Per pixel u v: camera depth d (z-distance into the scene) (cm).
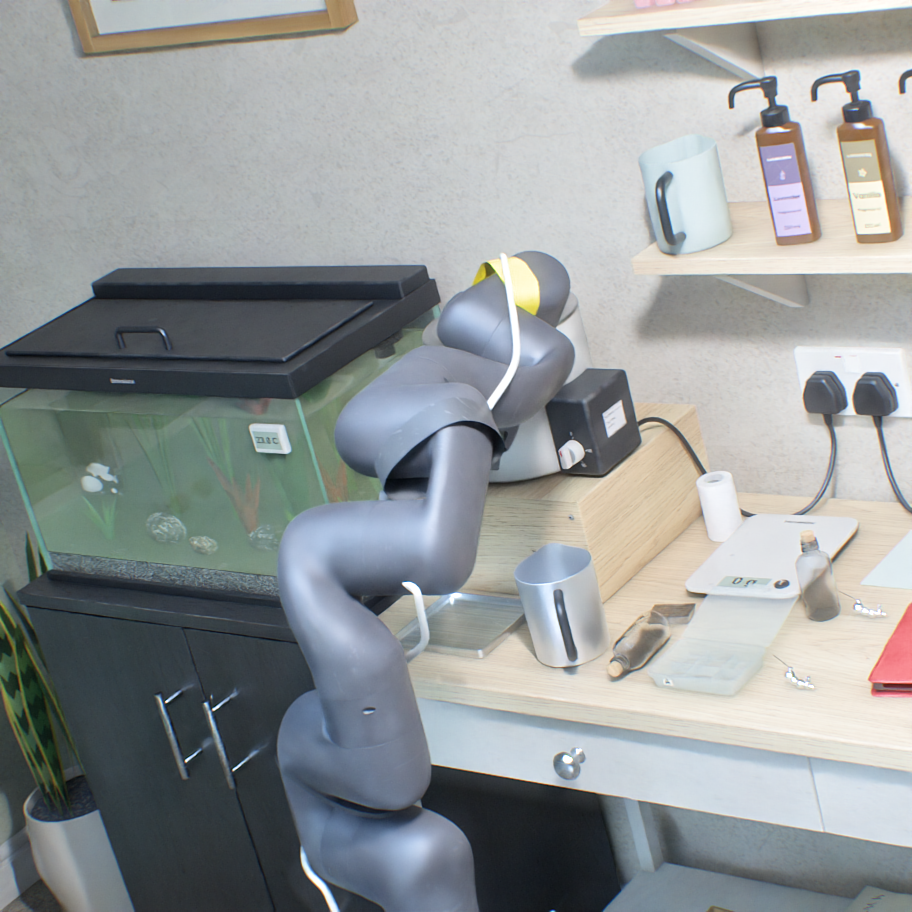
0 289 355.0
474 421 196.3
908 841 221.8
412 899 198.9
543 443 261.1
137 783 323.4
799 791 227.7
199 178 315.7
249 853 314.2
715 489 264.3
